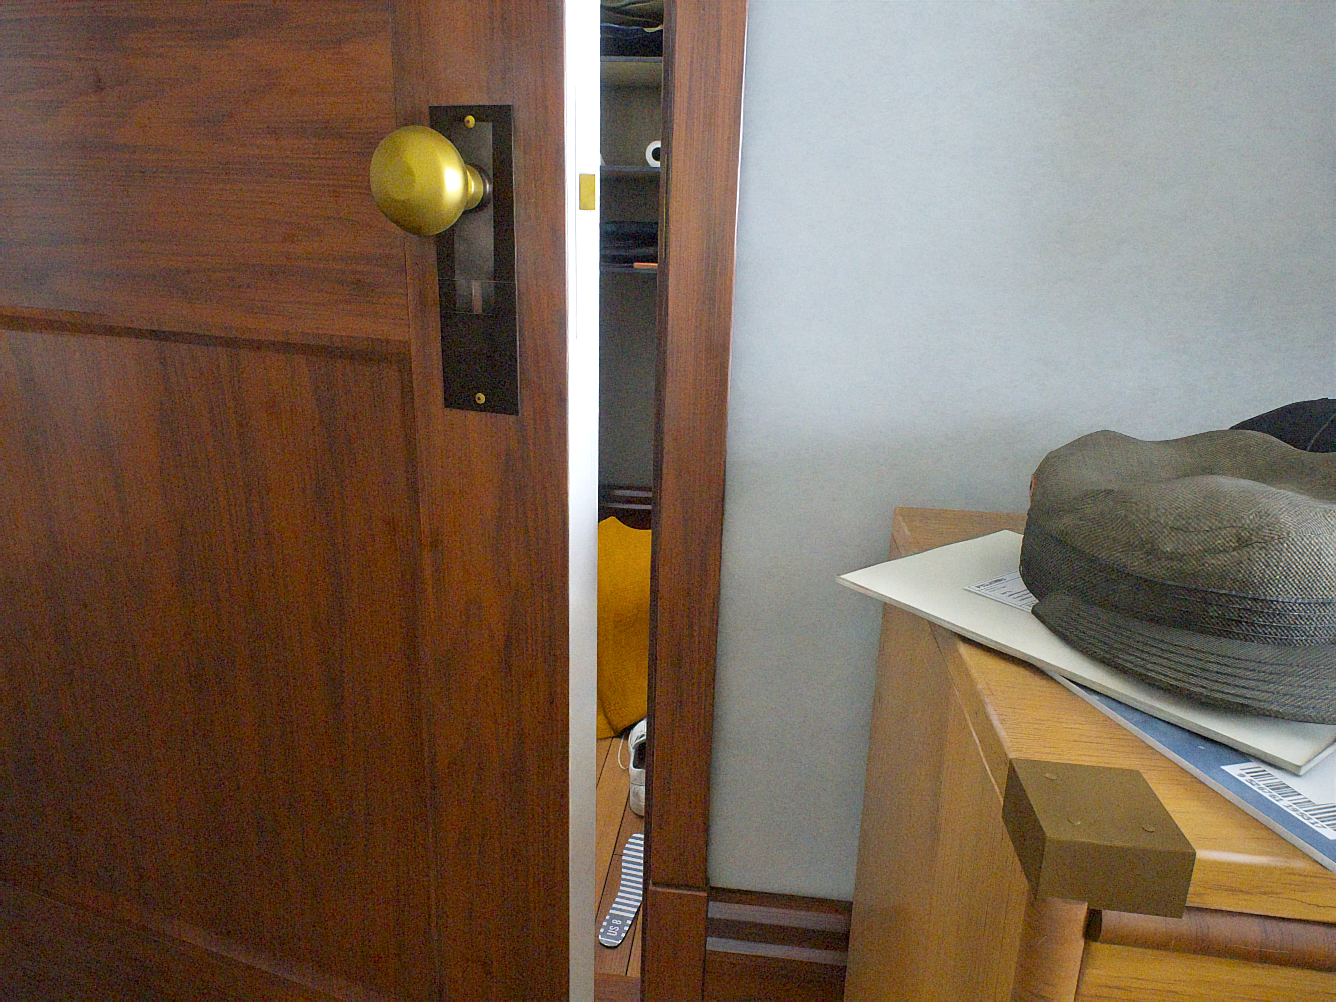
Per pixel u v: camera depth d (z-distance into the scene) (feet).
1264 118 2.154
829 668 2.690
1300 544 1.315
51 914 2.956
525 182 1.687
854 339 2.403
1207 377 2.332
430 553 2.005
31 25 2.014
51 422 2.404
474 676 2.054
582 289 1.766
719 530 2.538
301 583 2.234
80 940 2.935
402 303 1.858
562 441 1.806
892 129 2.247
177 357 2.182
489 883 2.209
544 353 1.768
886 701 2.311
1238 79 2.137
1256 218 2.215
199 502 2.287
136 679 2.562
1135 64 2.150
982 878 1.325
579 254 1.734
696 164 2.263
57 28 1.991
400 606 2.137
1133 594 1.441
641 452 7.626
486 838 2.174
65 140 2.068
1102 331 2.328
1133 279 2.284
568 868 2.104
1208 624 1.384
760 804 2.853
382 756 2.291
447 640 2.054
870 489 2.517
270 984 2.637
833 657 2.678
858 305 2.377
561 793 2.051
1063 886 1.071
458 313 1.806
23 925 3.032
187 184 1.977
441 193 1.518
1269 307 2.269
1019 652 1.474
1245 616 1.360
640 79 6.026
